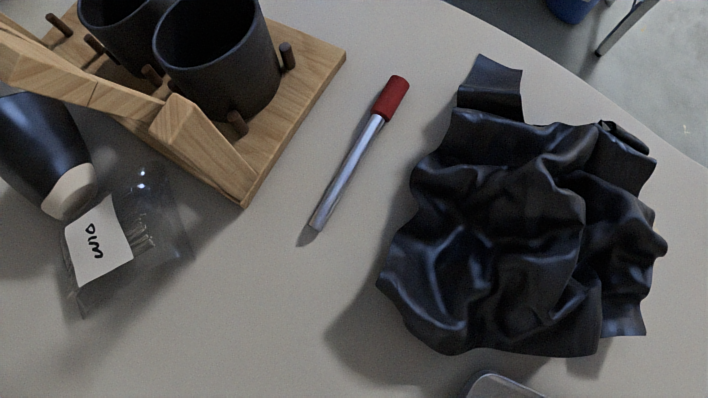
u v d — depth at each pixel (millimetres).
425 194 282
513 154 270
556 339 228
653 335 260
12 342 261
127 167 298
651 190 291
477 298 234
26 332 263
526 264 222
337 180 283
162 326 268
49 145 235
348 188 293
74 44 317
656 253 222
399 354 264
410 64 317
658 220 284
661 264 275
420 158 298
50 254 280
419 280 257
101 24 256
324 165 297
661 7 1432
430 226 269
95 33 227
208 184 279
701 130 1276
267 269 279
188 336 267
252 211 289
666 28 1402
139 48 256
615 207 238
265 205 290
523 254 225
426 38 324
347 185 293
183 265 279
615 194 241
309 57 303
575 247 213
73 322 266
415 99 309
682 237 280
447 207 283
